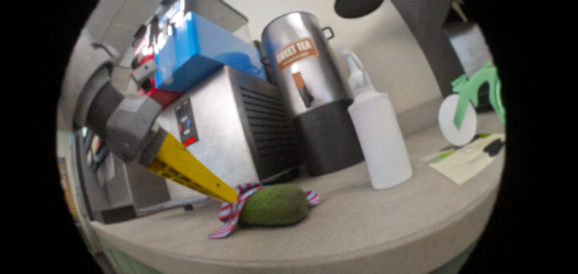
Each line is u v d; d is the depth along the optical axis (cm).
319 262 11.7
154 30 61.6
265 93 71.1
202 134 57.4
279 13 95.8
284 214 20.8
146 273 28.8
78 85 9.7
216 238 23.6
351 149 55.3
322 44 60.8
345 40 82.8
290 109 63.9
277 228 22.4
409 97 72.3
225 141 53.8
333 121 56.3
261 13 100.3
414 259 8.9
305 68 58.6
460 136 20.9
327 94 57.1
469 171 12.2
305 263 12.1
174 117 63.2
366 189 25.8
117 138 14.2
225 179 54.1
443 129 23.8
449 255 7.5
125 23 136.6
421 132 64.6
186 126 60.1
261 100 66.6
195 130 58.4
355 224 15.9
